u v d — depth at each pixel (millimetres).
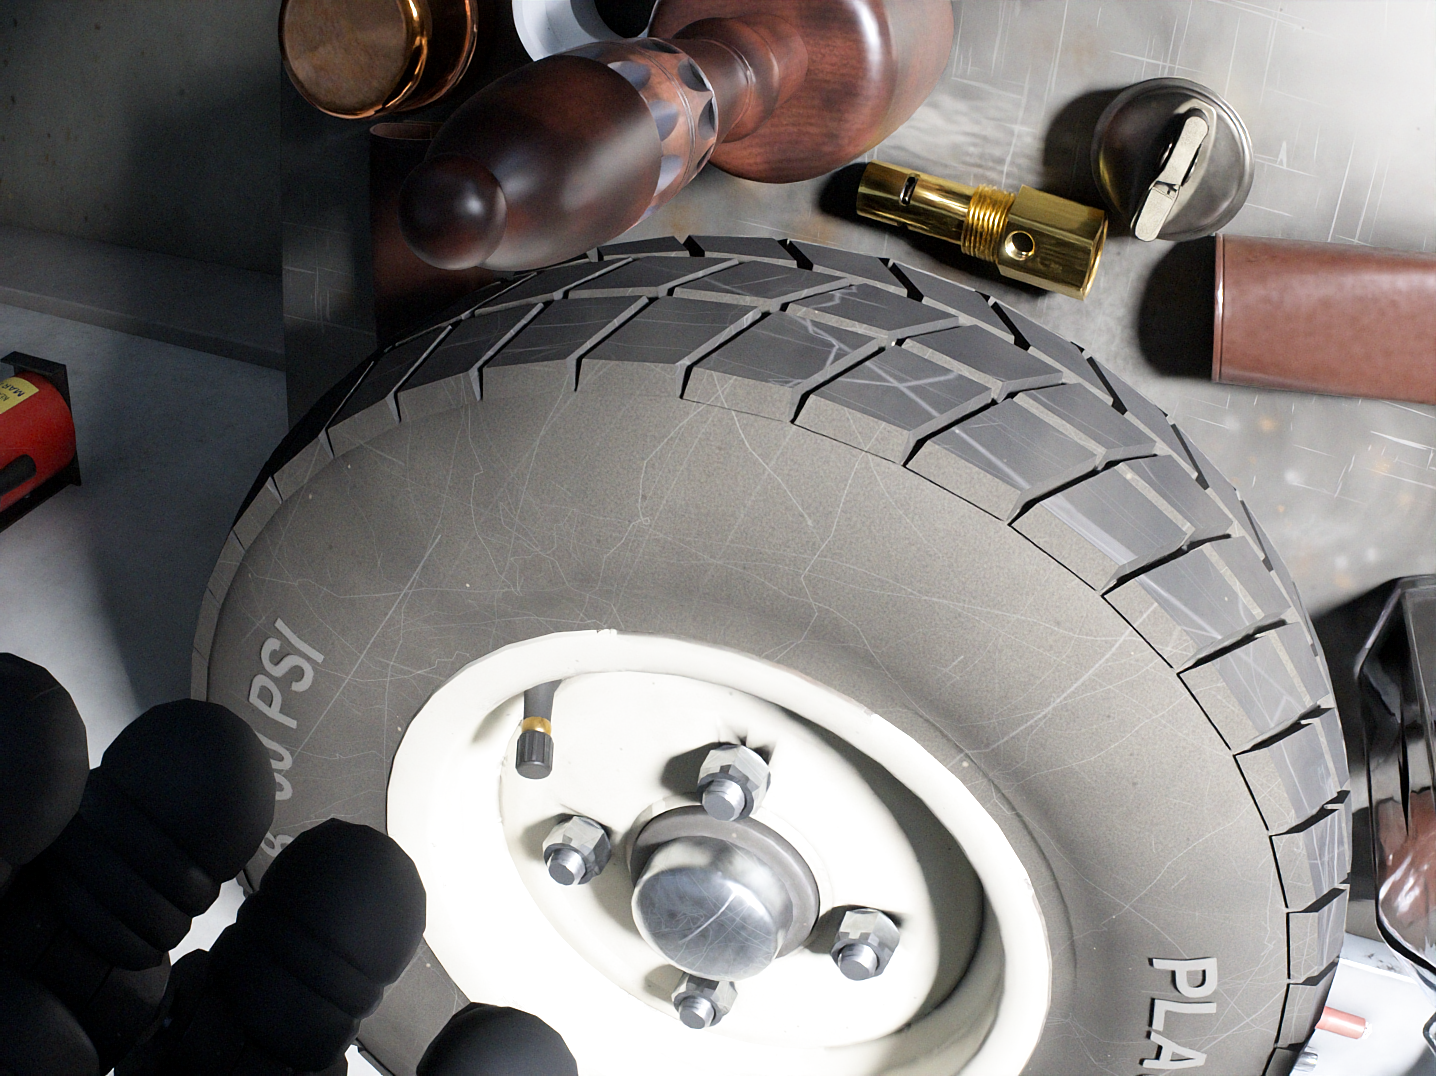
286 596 390
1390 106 397
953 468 305
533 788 450
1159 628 306
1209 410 472
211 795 85
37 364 1135
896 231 480
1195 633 307
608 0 471
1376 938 555
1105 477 314
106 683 972
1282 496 477
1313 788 327
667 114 258
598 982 492
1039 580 308
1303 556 485
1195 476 342
